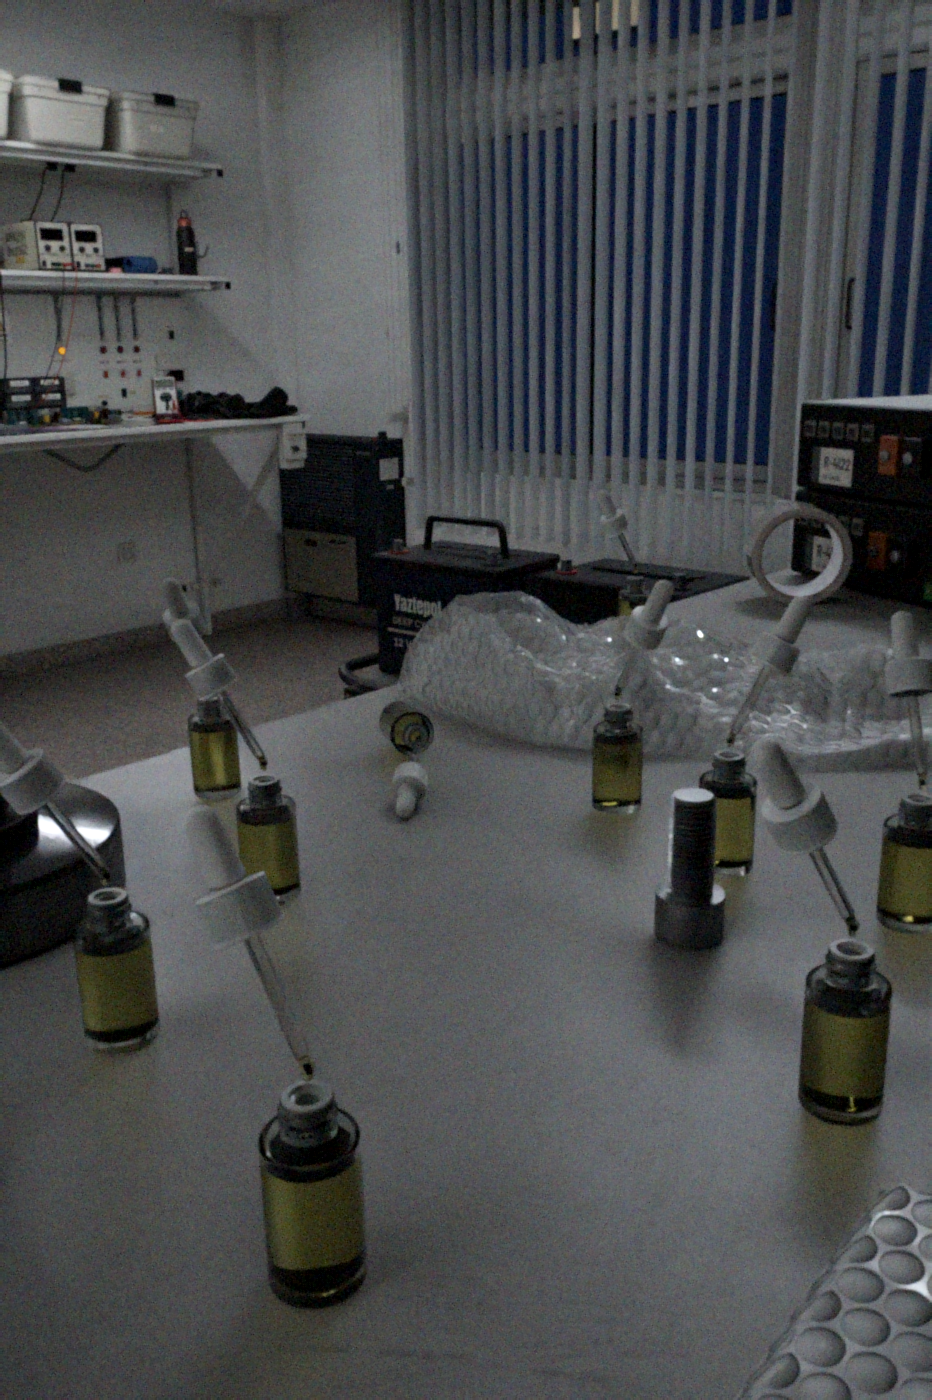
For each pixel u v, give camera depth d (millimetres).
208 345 5143
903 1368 250
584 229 4159
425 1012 469
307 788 708
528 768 735
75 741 3956
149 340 4857
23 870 519
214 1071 434
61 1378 306
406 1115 407
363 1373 306
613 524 975
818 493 1257
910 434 1126
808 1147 387
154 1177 379
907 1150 385
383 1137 396
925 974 491
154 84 4748
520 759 751
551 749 768
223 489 5332
